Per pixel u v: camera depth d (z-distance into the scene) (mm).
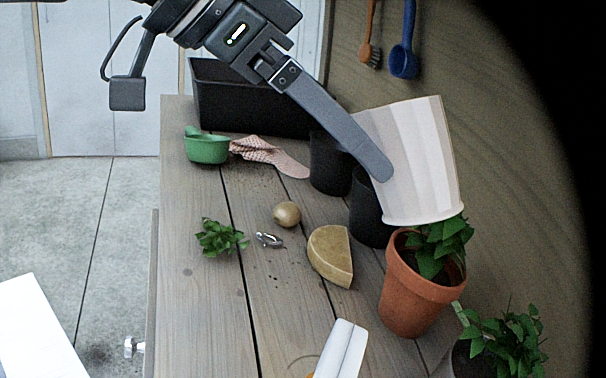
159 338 538
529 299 371
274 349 518
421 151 223
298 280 607
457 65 454
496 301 453
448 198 231
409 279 450
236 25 195
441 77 516
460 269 430
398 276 467
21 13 2107
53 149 2800
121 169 2677
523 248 381
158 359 515
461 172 522
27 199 2457
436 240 416
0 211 2380
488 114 410
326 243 624
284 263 635
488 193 454
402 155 233
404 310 487
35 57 2325
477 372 355
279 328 543
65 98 2531
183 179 822
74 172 2672
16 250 2108
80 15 2122
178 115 1090
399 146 231
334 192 775
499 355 288
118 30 2185
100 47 2272
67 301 1841
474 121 454
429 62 540
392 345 511
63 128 2686
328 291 590
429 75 553
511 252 411
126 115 2594
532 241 358
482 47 367
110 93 256
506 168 396
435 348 500
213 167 860
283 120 948
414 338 515
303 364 499
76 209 2351
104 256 2047
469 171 498
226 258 645
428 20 491
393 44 653
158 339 537
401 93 677
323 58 1046
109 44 2255
